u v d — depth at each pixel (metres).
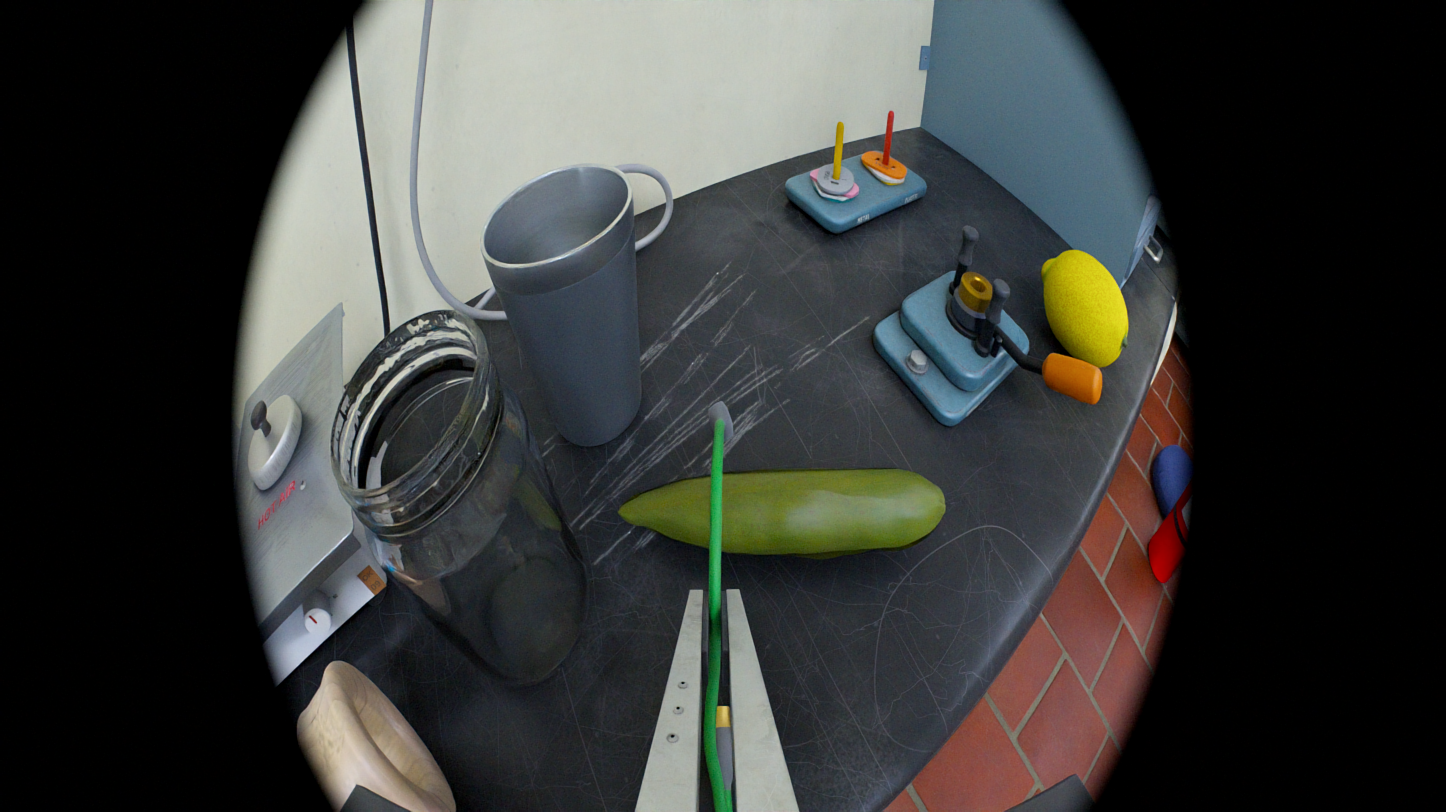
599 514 0.266
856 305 0.355
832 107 0.485
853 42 0.443
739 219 0.425
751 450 0.286
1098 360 0.284
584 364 0.241
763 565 0.247
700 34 0.363
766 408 0.303
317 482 0.169
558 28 0.298
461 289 0.375
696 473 0.279
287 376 0.215
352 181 0.260
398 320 0.349
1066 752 0.766
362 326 0.328
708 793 0.186
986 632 0.215
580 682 0.215
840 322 0.345
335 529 0.155
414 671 0.212
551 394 0.258
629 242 0.226
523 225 0.250
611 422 0.281
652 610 0.235
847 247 0.398
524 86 0.311
